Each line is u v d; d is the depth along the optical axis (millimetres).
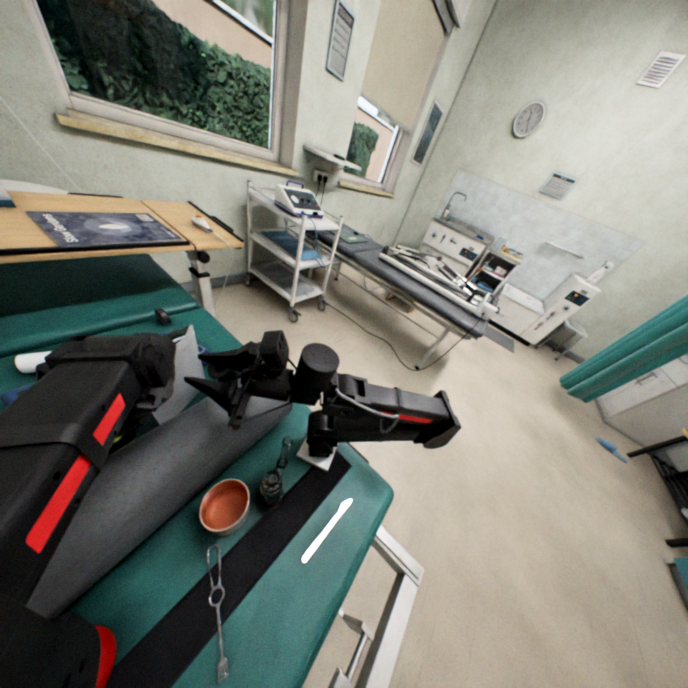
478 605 958
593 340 3159
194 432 387
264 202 1520
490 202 3181
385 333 2268
